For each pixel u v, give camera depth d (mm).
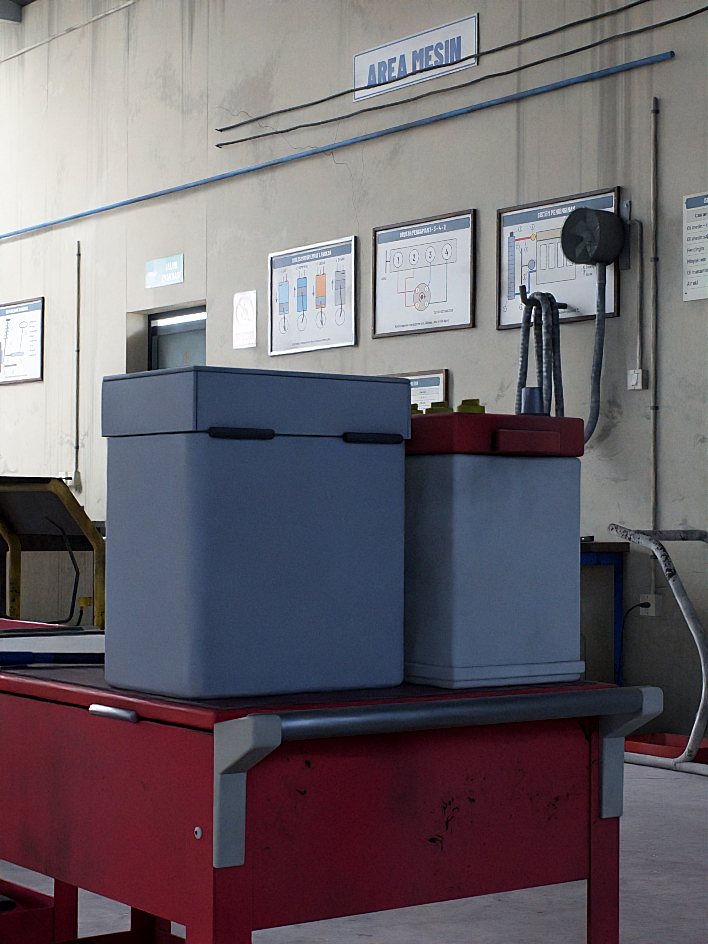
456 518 1307
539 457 1355
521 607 1341
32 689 1374
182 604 1222
